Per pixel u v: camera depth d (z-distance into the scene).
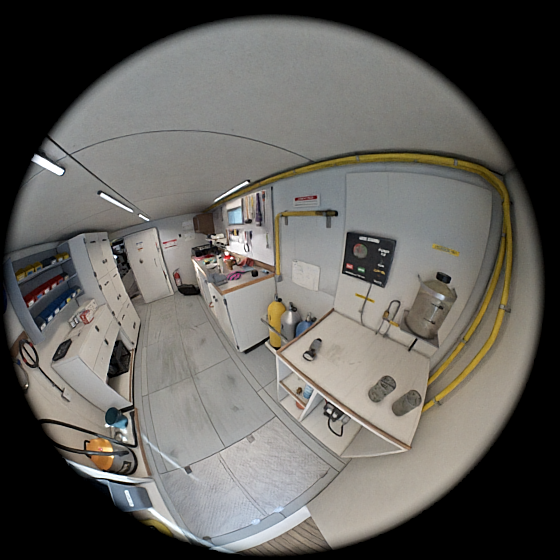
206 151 0.440
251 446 0.651
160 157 0.356
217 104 0.175
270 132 0.360
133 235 1.944
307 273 1.080
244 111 0.226
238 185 1.131
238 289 1.194
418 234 0.415
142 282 2.345
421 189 0.325
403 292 0.548
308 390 0.624
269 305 1.376
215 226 2.418
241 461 0.531
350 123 0.246
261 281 1.330
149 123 0.146
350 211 0.650
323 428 0.743
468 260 0.241
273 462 0.534
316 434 0.706
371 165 0.459
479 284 0.210
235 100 0.173
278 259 1.252
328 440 0.642
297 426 0.799
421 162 0.261
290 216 1.022
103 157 0.149
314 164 0.637
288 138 0.406
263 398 1.053
